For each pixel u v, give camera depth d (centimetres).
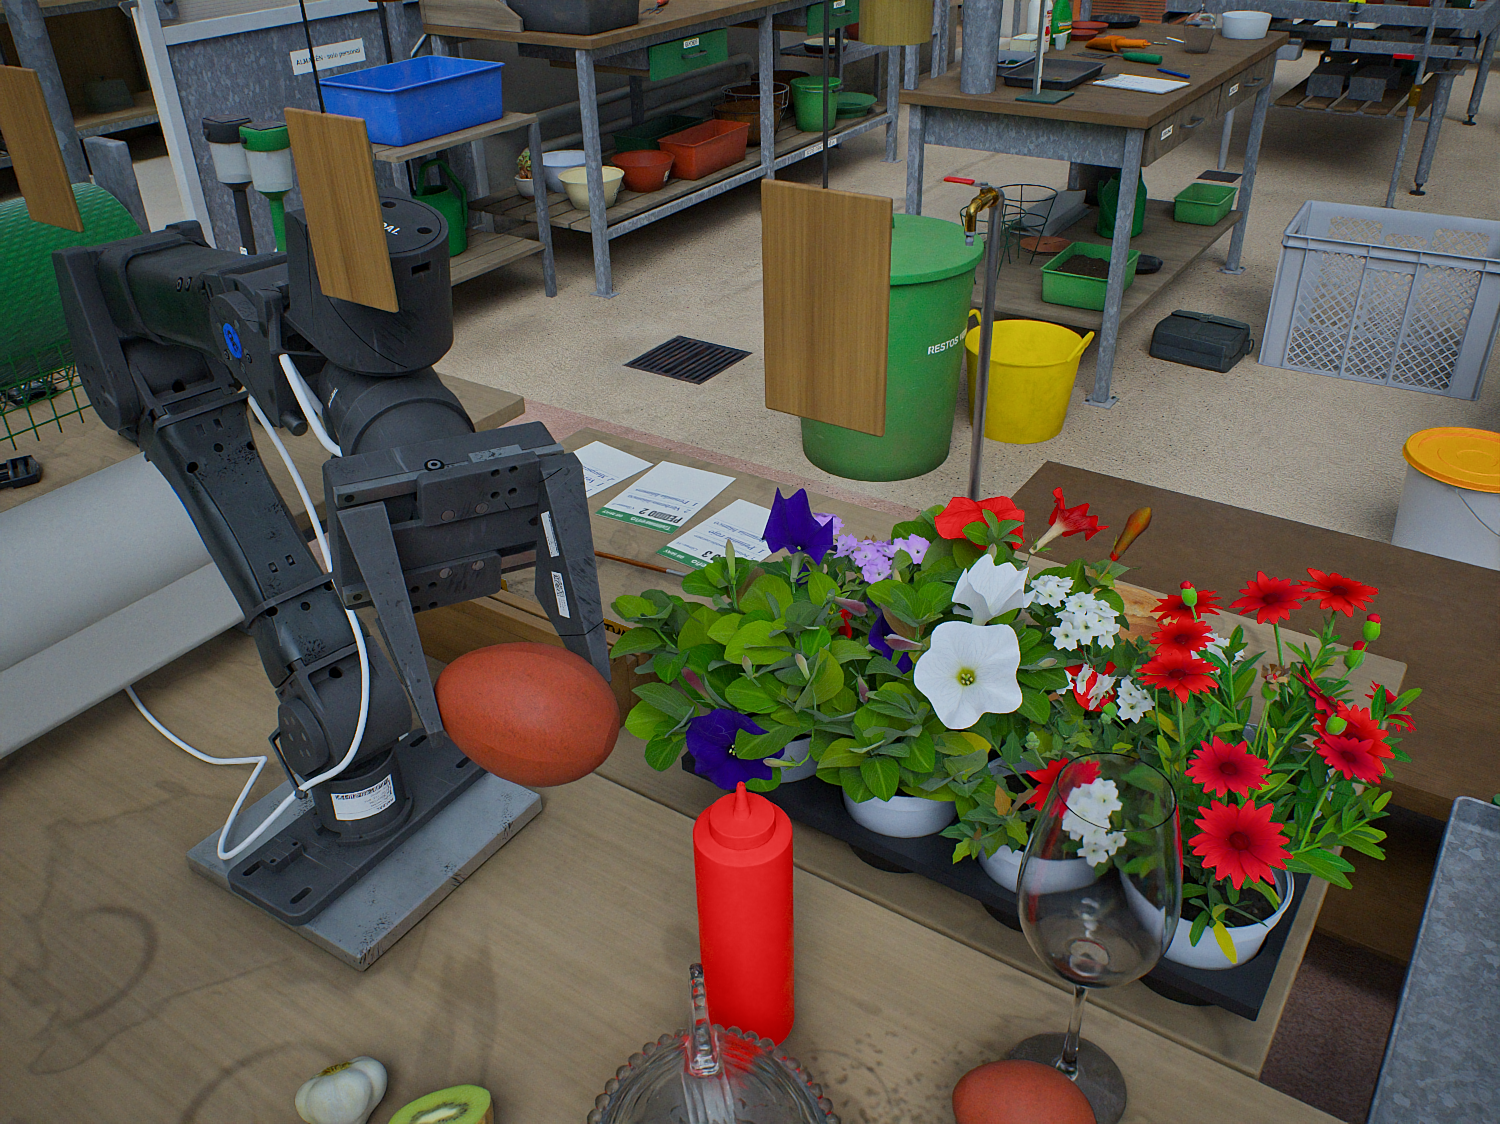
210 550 82.8
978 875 89.1
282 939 83.5
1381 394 356.2
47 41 93.0
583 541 54.4
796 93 539.8
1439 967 103.6
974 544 98.0
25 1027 77.9
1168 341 377.2
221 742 101.3
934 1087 72.7
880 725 85.8
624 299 439.7
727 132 489.0
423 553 54.4
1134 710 91.7
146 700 106.3
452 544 54.9
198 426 82.5
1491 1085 94.1
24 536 93.2
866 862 96.2
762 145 503.6
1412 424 339.2
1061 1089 66.1
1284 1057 172.0
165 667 110.4
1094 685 94.5
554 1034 76.5
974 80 337.0
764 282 38.9
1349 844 79.1
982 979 79.2
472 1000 78.8
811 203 36.7
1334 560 198.2
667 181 482.0
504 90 490.8
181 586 102.2
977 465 285.7
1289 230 358.9
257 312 58.9
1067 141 330.8
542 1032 76.6
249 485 82.3
